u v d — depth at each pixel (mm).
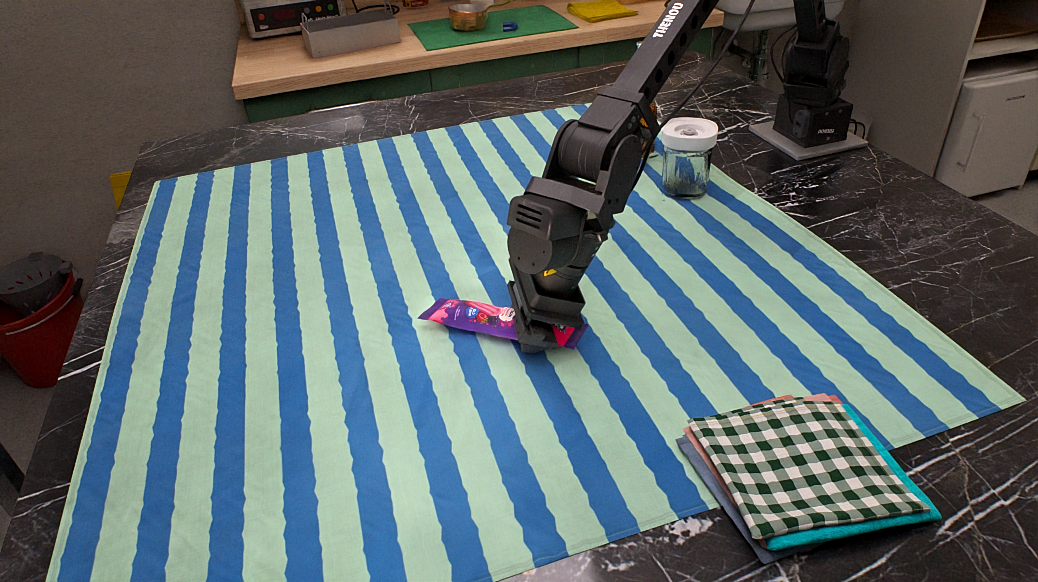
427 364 786
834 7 2172
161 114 2080
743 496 583
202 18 1969
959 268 877
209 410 744
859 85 2700
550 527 600
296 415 731
